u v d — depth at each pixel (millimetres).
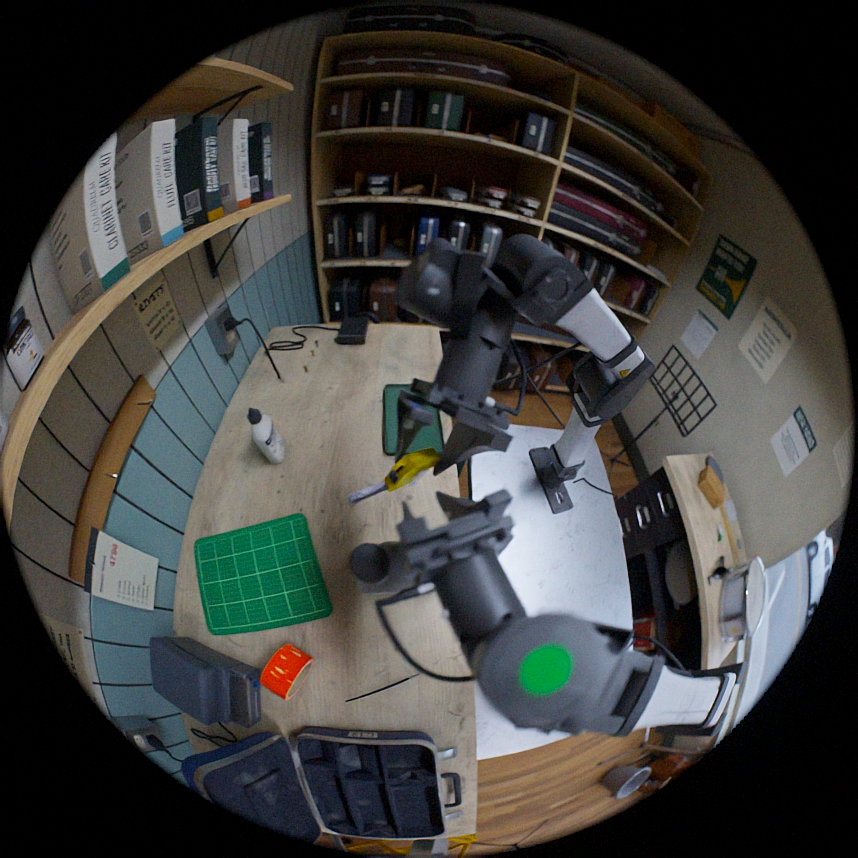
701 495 741
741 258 456
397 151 986
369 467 579
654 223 964
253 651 305
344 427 635
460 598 154
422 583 178
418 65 306
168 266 298
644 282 1196
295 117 435
